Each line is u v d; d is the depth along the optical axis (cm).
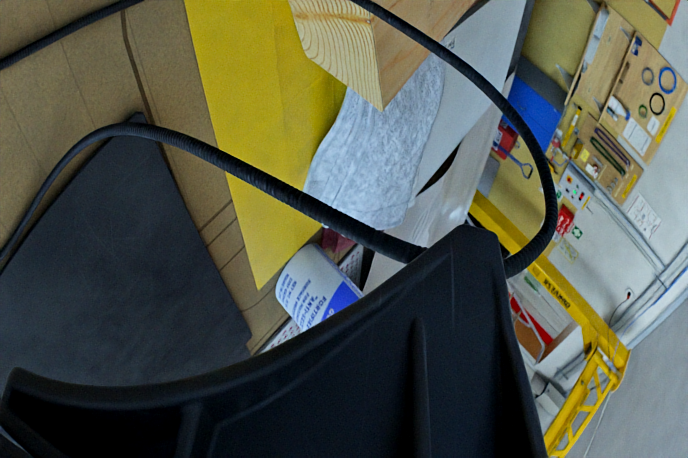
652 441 221.9
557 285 386.3
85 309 25.0
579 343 473.4
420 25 25.2
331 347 7.5
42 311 21.1
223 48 24.8
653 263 312.4
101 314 26.7
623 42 242.2
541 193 418.3
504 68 79.3
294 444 6.5
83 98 18.0
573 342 483.6
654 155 265.4
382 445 6.6
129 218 25.0
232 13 23.6
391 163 41.3
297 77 32.5
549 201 11.5
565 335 506.0
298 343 6.9
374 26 21.5
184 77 23.6
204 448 5.9
